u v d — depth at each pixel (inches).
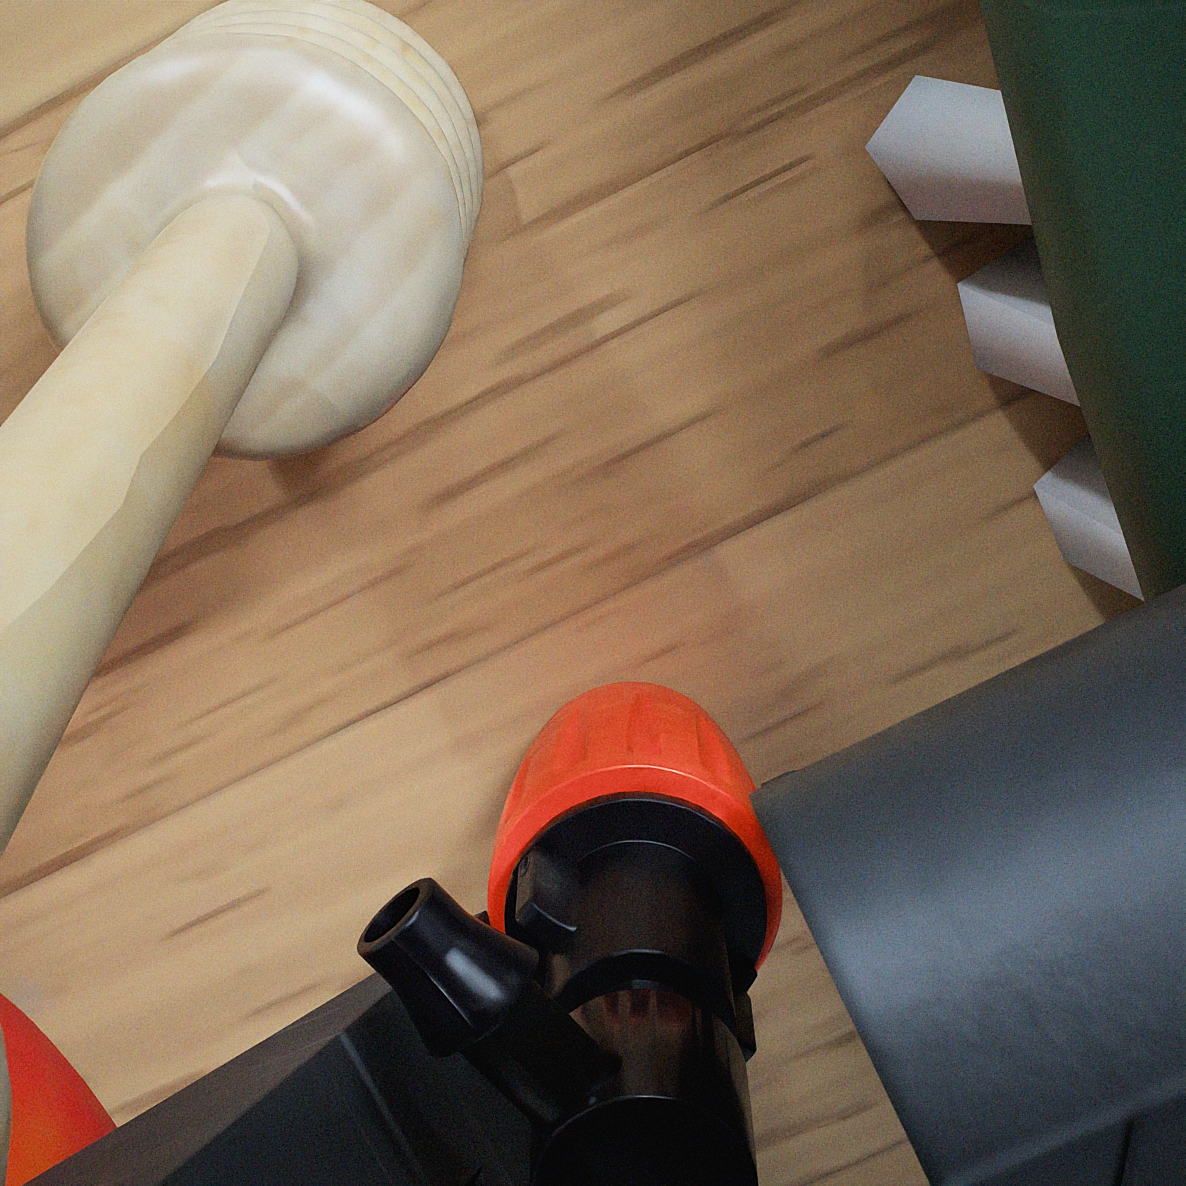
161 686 6.18
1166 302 4.20
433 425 5.99
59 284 4.86
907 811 2.63
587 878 5.29
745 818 5.48
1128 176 4.14
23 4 5.69
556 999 4.93
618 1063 4.45
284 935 6.38
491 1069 4.40
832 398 5.96
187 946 6.39
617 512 6.05
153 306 3.84
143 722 6.21
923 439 5.99
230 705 6.20
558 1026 4.41
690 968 4.91
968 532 6.06
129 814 6.29
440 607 6.12
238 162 4.77
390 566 6.09
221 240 4.32
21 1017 5.62
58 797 6.27
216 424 3.75
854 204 5.82
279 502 6.04
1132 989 2.48
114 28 5.71
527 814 5.48
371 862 6.32
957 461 6.01
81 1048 6.48
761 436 5.99
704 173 5.81
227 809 6.28
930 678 6.17
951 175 5.34
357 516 6.05
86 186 4.79
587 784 5.45
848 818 2.66
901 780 2.67
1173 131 4.07
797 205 5.83
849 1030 6.45
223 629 6.14
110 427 3.28
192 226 4.40
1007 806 2.59
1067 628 6.13
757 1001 6.43
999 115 5.16
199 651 6.16
